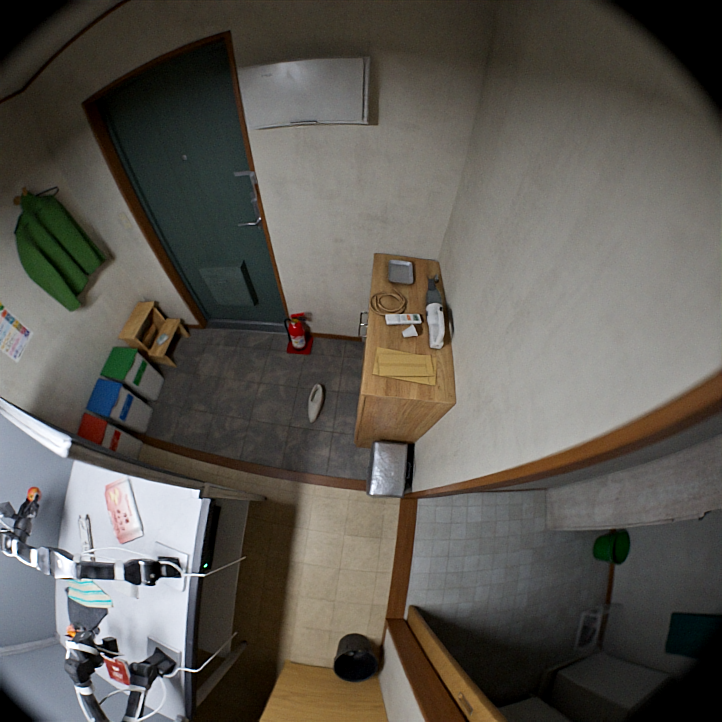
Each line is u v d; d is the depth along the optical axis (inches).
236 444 67.95
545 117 11.27
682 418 4.97
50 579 18.82
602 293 10.46
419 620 38.48
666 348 6.11
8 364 28.51
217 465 65.07
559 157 11.60
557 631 36.53
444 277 45.97
